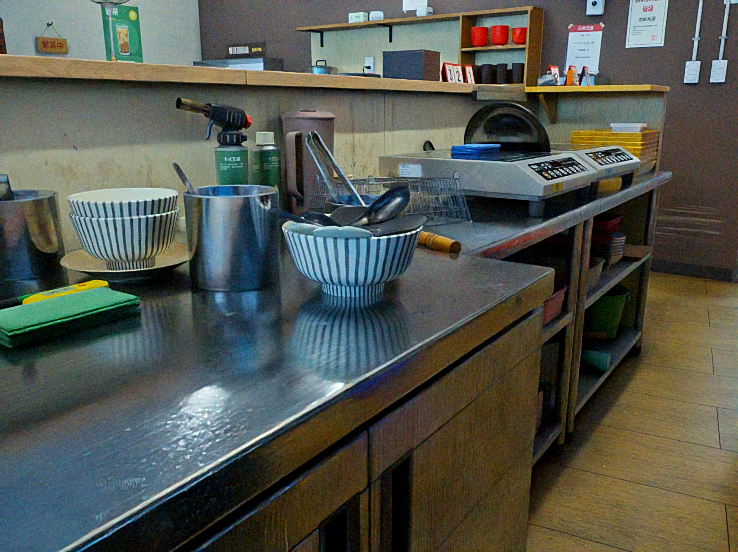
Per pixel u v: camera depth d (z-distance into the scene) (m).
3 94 1.001
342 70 5.202
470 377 0.814
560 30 4.166
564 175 1.590
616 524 1.640
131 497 0.409
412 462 0.714
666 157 3.961
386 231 0.850
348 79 1.638
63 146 1.092
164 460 0.452
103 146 1.153
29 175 1.053
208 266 0.858
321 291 0.865
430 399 0.730
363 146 1.802
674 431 2.109
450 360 0.731
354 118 1.749
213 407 0.532
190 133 1.306
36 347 0.664
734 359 2.708
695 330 3.059
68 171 1.106
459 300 0.825
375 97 1.814
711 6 3.657
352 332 0.708
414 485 0.730
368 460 0.644
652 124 2.579
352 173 1.779
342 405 0.563
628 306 2.788
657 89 2.401
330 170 1.495
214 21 5.937
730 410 2.254
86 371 0.604
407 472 0.714
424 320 0.748
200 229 0.849
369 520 0.662
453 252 1.109
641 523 1.644
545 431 1.877
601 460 1.936
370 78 1.714
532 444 1.068
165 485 0.422
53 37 4.959
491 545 0.976
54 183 1.089
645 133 2.328
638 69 3.947
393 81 1.805
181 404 0.537
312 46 5.325
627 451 1.986
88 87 1.113
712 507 1.709
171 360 0.630
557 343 2.127
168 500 0.415
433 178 1.267
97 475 0.434
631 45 3.937
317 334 0.702
